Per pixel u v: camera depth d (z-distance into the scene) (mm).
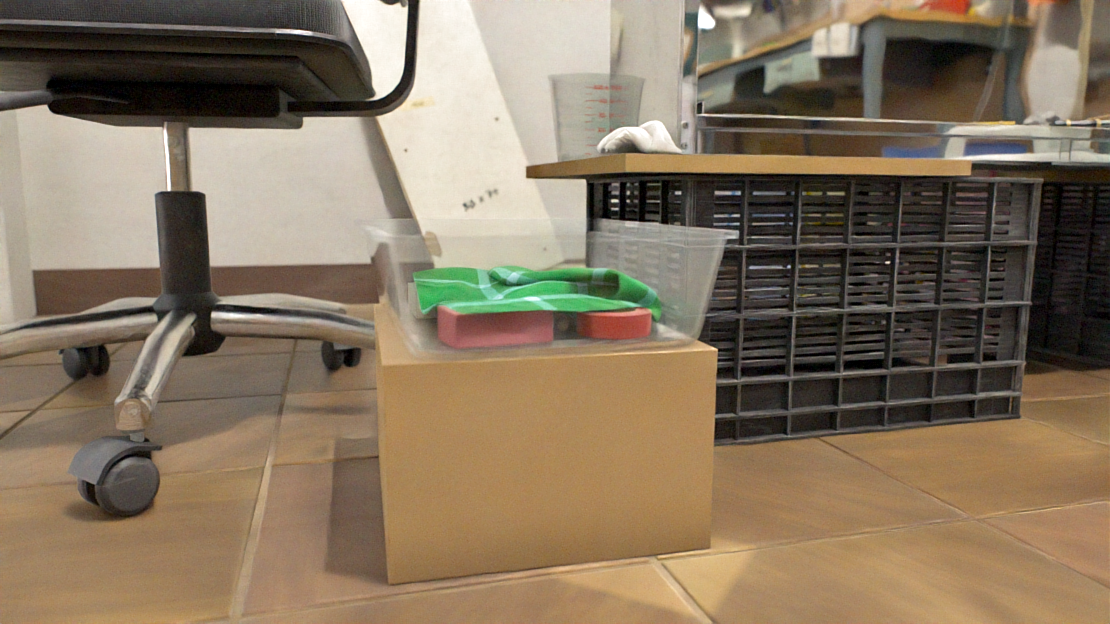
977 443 854
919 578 553
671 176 820
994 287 965
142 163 1708
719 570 563
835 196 843
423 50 1791
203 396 1037
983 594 532
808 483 734
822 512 668
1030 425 920
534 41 1901
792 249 837
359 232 1855
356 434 876
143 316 892
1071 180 1211
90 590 532
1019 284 928
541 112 1931
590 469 563
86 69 735
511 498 552
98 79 800
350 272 1862
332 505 678
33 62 696
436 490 538
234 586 539
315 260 1837
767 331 845
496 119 1858
